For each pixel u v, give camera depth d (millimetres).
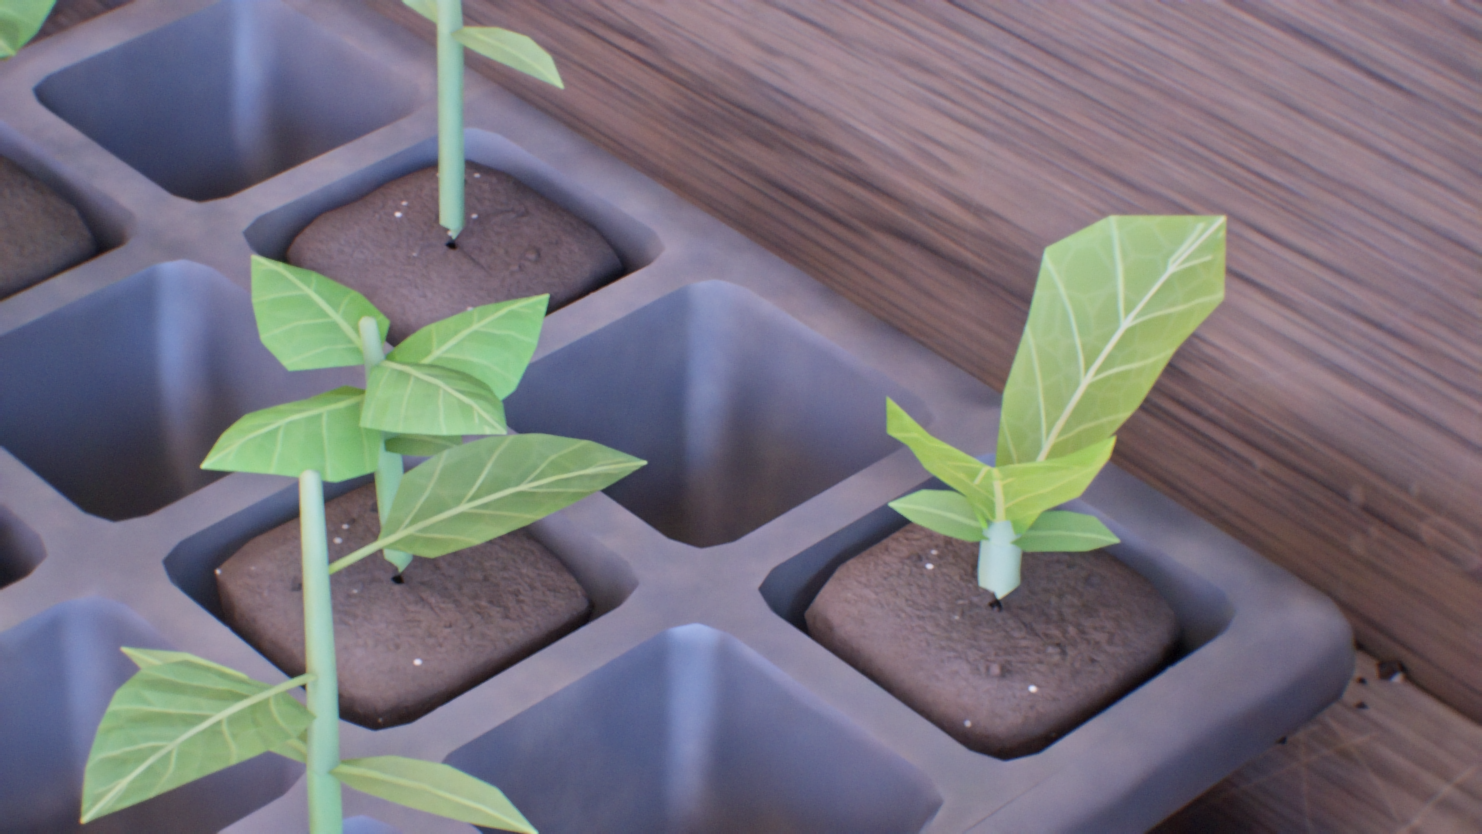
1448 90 479
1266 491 540
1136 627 458
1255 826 503
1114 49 525
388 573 464
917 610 460
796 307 511
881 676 454
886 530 478
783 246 605
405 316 509
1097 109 533
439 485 371
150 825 468
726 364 521
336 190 535
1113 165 535
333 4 576
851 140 580
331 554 466
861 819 446
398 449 443
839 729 444
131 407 523
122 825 472
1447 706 525
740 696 456
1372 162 495
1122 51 524
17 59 562
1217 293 439
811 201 594
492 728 440
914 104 564
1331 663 457
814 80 580
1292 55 498
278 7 577
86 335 512
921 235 576
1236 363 533
